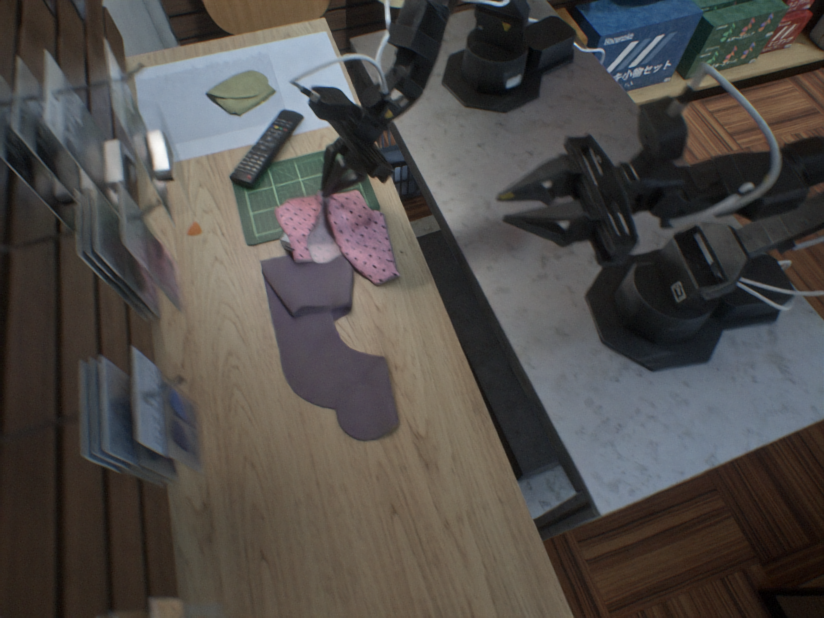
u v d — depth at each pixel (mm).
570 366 776
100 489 493
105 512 499
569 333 803
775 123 2226
